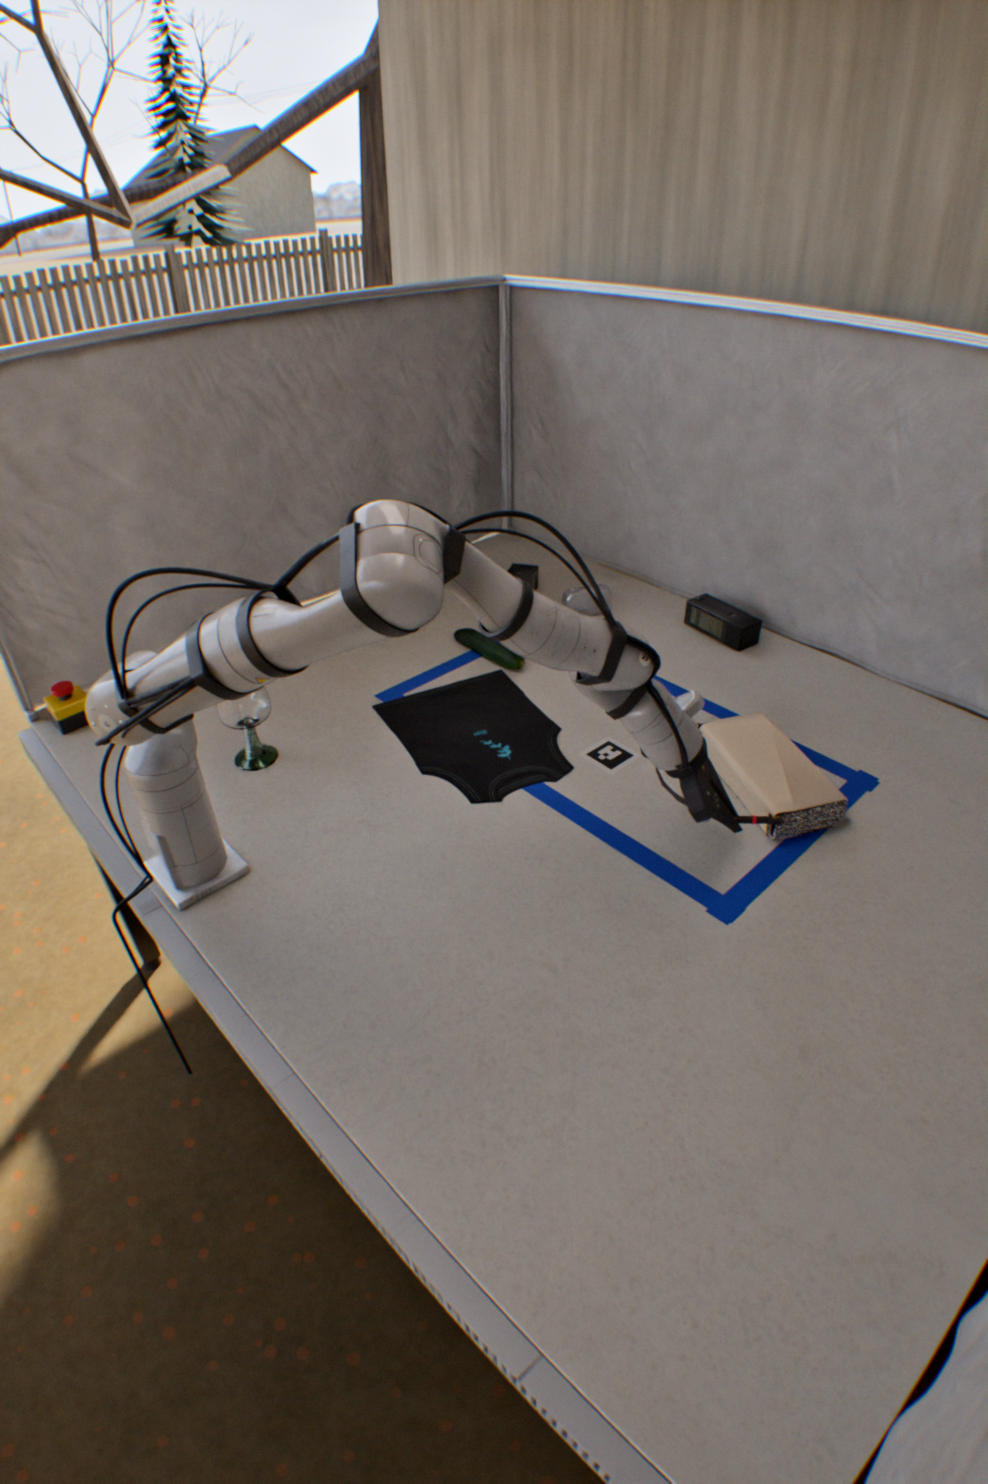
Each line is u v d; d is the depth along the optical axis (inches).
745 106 52.35
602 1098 32.71
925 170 46.53
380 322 64.11
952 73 42.48
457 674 60.86
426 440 72.73
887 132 46.93
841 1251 27.11
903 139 46.48
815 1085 32.82
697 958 38.67
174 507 59.10
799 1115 31.73
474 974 38.13
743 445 60.81
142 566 59.30
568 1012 36.28
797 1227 27.96
